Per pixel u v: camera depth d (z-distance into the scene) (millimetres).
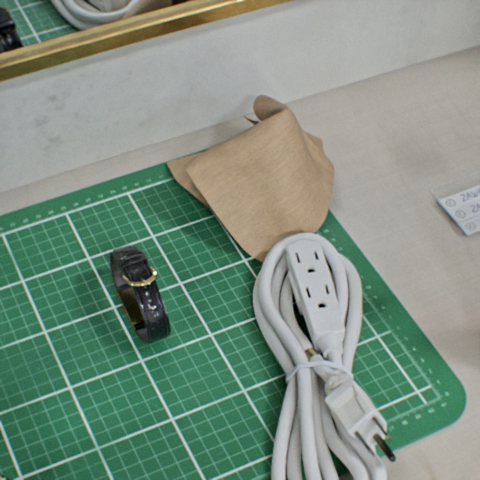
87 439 603
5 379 633
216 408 620
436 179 769
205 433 607
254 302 670
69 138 750
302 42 792
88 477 585
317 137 797
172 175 765
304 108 827
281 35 776
